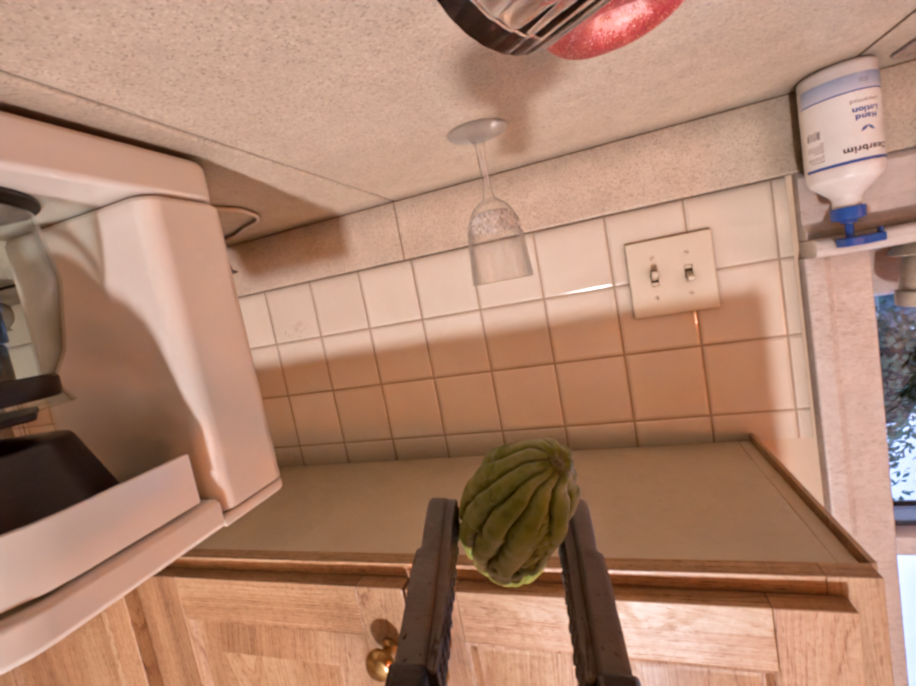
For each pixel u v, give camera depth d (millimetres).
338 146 449
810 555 394
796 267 593
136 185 347
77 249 381
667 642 381
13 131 275
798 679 353
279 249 816
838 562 380
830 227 555
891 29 419
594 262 664
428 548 144
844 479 595
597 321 676
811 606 345
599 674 109
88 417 410
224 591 541
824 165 497
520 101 422
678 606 373
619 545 457
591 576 130
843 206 508
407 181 629
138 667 618
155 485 326
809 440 619
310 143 428
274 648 535
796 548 406
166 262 363
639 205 621
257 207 618
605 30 283
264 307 864
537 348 711
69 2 208
